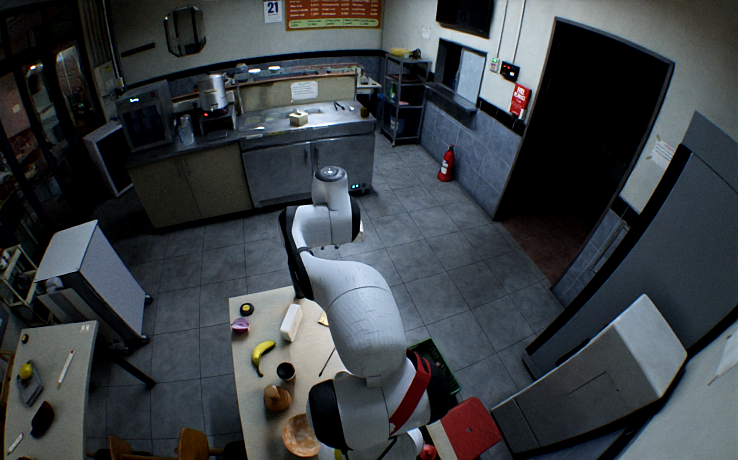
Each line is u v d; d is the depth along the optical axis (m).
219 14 3.308
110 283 1.464
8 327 1.045
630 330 0.688
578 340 1.262
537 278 2.309
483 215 2.924
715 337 0.502
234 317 1.191
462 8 2.291
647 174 1.212
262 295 1.286
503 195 2.636
